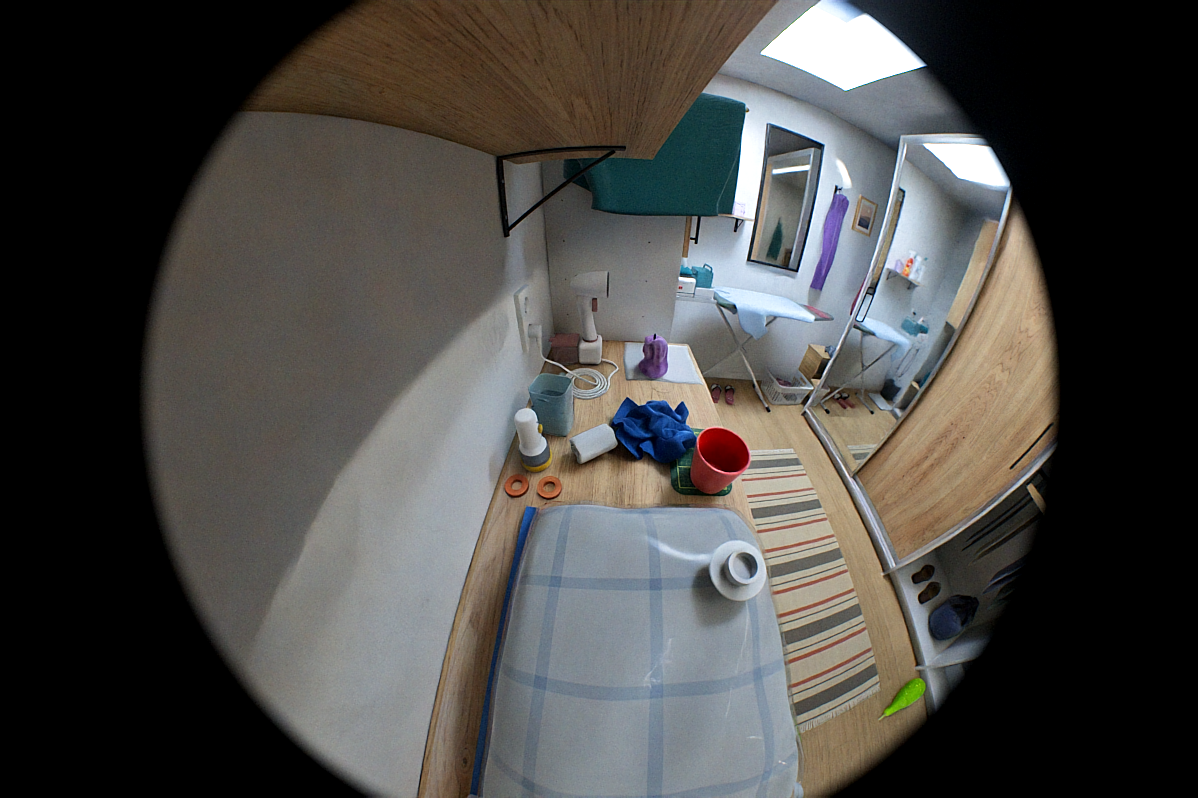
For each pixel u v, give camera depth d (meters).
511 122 0.193
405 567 0.205
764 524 1.200
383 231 0.167
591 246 0.721
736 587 0.171
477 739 0.136
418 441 0.255
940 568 0.573
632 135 0.260
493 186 0.352
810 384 1.889
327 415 0.137
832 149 0.918
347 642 0.102
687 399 0.669
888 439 0.998
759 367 2.212
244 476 0.064
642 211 0.563
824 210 1.232
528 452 0.463
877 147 0.758
